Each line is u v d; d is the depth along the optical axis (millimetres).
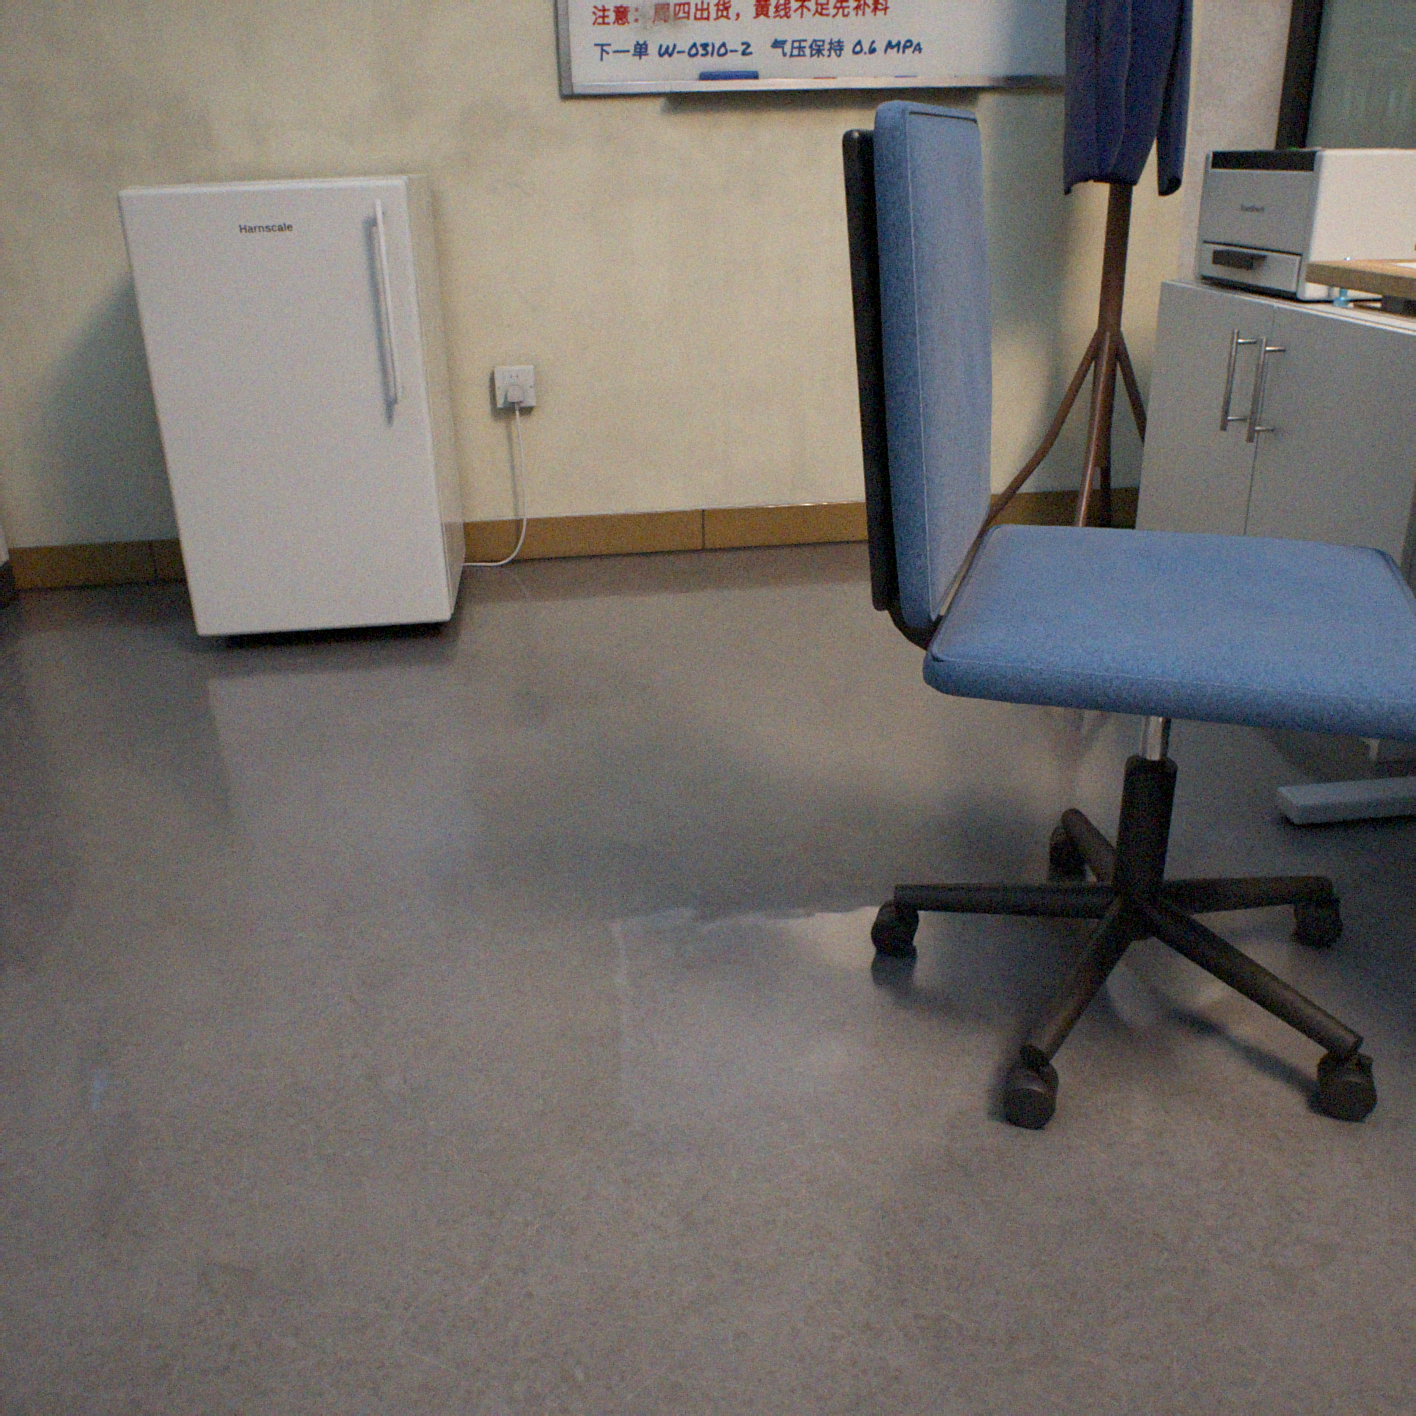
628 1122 1250
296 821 1838
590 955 1514
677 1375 987
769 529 3029
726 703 2194
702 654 2410
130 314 2693
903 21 2632
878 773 1935
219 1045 1373
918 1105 1262
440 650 2463
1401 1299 1030
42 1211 1155
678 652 2422
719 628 2538
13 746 2101
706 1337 1018
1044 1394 962
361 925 1584
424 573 2443
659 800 1872
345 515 2383
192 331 2227
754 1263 1086
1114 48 2280
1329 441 1952
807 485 3008
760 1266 1083
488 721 2148
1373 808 1741
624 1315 1040
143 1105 1286
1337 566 1277
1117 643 1117
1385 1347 989
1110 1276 1063
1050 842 1676
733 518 3009
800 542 3050
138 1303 1059
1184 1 2302
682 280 2797
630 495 2969
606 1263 1090
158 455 2812
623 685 2279
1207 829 1752
